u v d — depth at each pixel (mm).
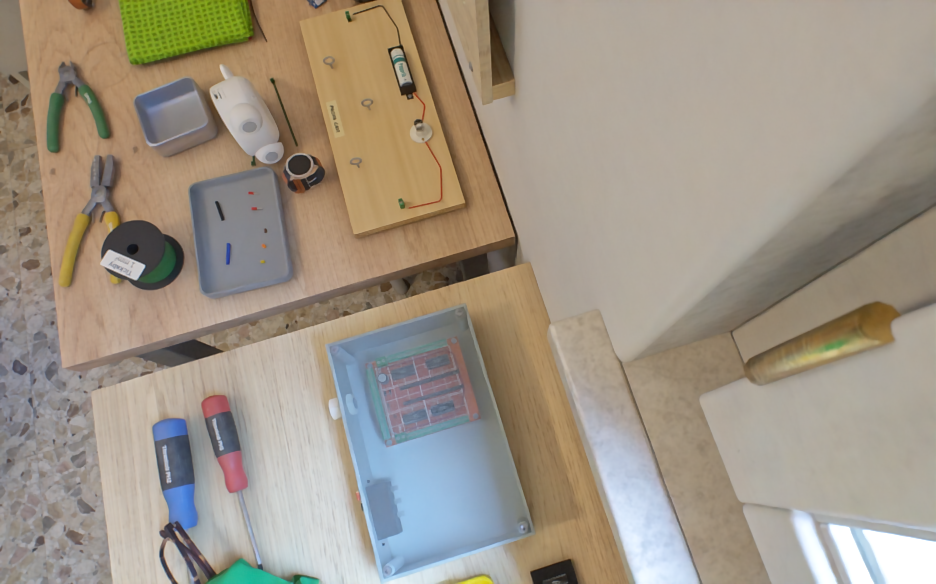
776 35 139
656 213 246
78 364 667
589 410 382
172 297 684
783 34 136
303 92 752
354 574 582
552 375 629
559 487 599
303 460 613
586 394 385
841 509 227
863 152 132
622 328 355
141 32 761
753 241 184
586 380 387
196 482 609
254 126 657
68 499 1362
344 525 595
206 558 590
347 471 609
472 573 580
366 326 649
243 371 639
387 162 707
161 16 767
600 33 248
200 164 729
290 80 757
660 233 248
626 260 307
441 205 691
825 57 125
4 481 1377
